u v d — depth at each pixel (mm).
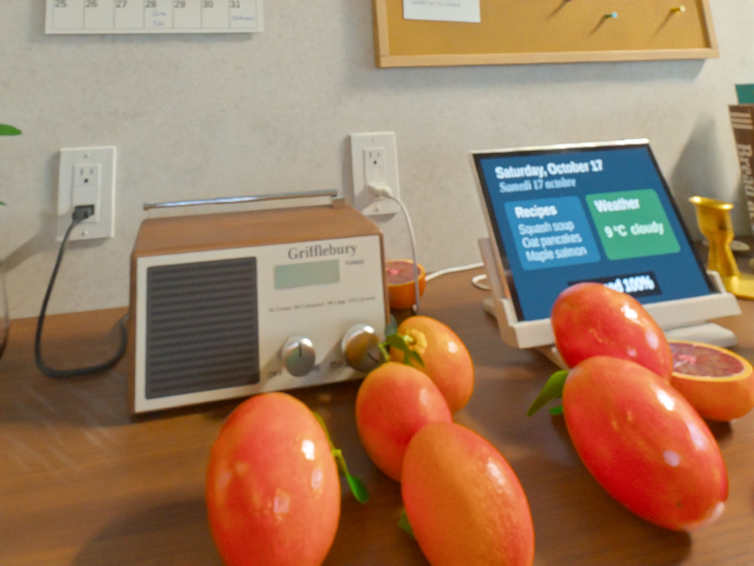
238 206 566
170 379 347
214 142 574
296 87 606
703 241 652
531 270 433
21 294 508
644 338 320
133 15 578
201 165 567
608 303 342
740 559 236
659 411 255
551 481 284
